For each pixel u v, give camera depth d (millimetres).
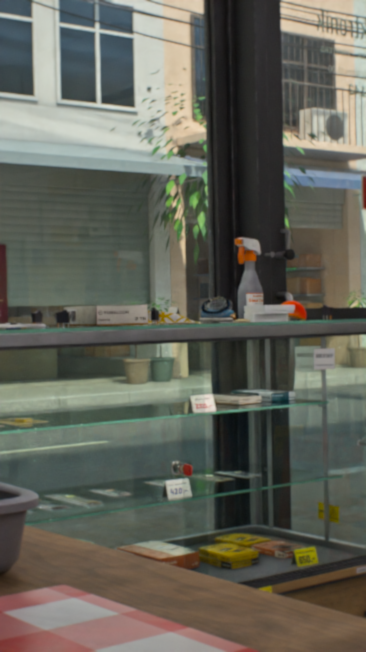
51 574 420
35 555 454
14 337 2174
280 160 3372
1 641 330
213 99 3351
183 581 405
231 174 3363
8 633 339
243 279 3059
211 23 3349
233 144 3359
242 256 3036
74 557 449
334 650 319
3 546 411
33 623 349
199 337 2455
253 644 327
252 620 352
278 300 3365
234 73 3363
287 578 2615
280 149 3372
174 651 317
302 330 2645
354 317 3564
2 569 414
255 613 360
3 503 405
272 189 3352
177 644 324
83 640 330
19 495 425
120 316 2364
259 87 3304
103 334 2301
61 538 487
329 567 2699
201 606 370
